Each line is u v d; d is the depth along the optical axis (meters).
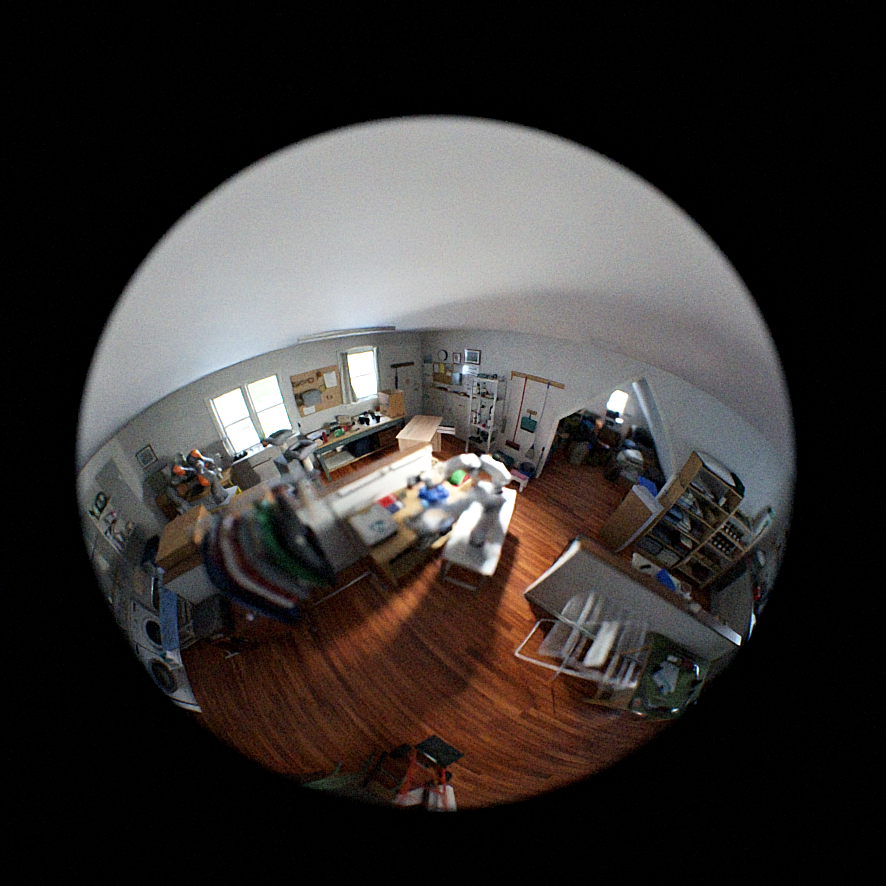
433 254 0.274
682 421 1.083
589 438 3.286
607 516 2.328
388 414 3.437
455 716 0.651
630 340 0.656
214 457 1.892
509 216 0.114
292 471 1.949
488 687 0.868
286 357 2.196
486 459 1.569
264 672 0.656
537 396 2.571
